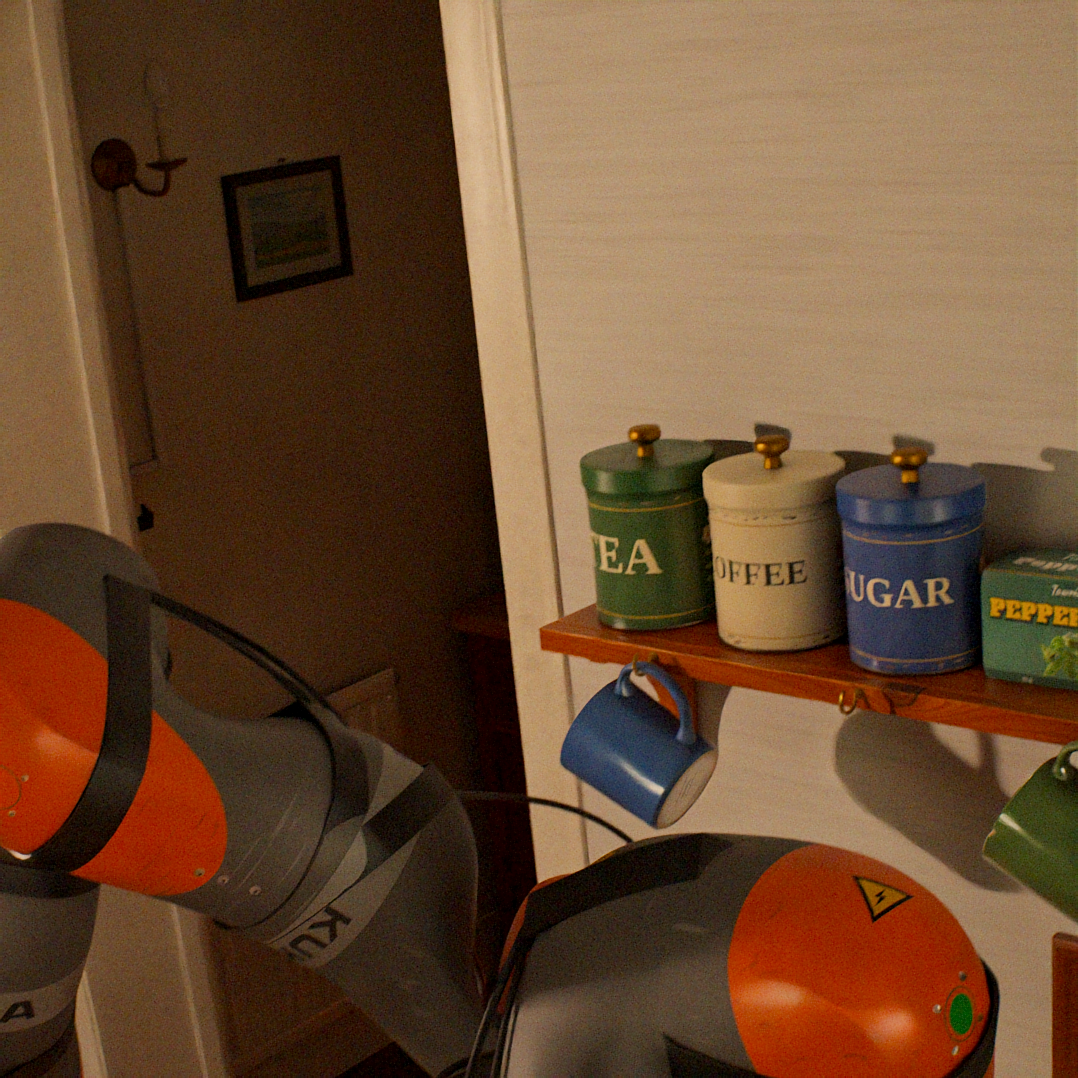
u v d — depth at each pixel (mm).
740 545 1397
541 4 1547
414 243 3490
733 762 1628
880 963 812
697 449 1496
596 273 1585
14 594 1010
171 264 3088
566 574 1698
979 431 1385
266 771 1036
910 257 1384
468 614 3549
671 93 1486
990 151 1318
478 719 3632
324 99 3294
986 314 1355
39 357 2324
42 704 968
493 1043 1079
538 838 1803
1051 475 1354
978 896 1494
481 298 1668
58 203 2311
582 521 1669
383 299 3446
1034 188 1303
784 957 819
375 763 1087
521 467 1690
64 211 2317
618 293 1575
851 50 1370
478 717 3630
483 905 3814
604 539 1484
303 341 3314
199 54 3083
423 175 3489
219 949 3235
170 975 2571
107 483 2408
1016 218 1319
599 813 1751
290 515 3332
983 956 1505
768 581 1394
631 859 904
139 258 3039
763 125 1438
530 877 3654
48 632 994
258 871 1038
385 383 3469
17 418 2309
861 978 808
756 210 1463
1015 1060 1510
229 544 3238
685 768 1416
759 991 820
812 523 1385
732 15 1429
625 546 1473
